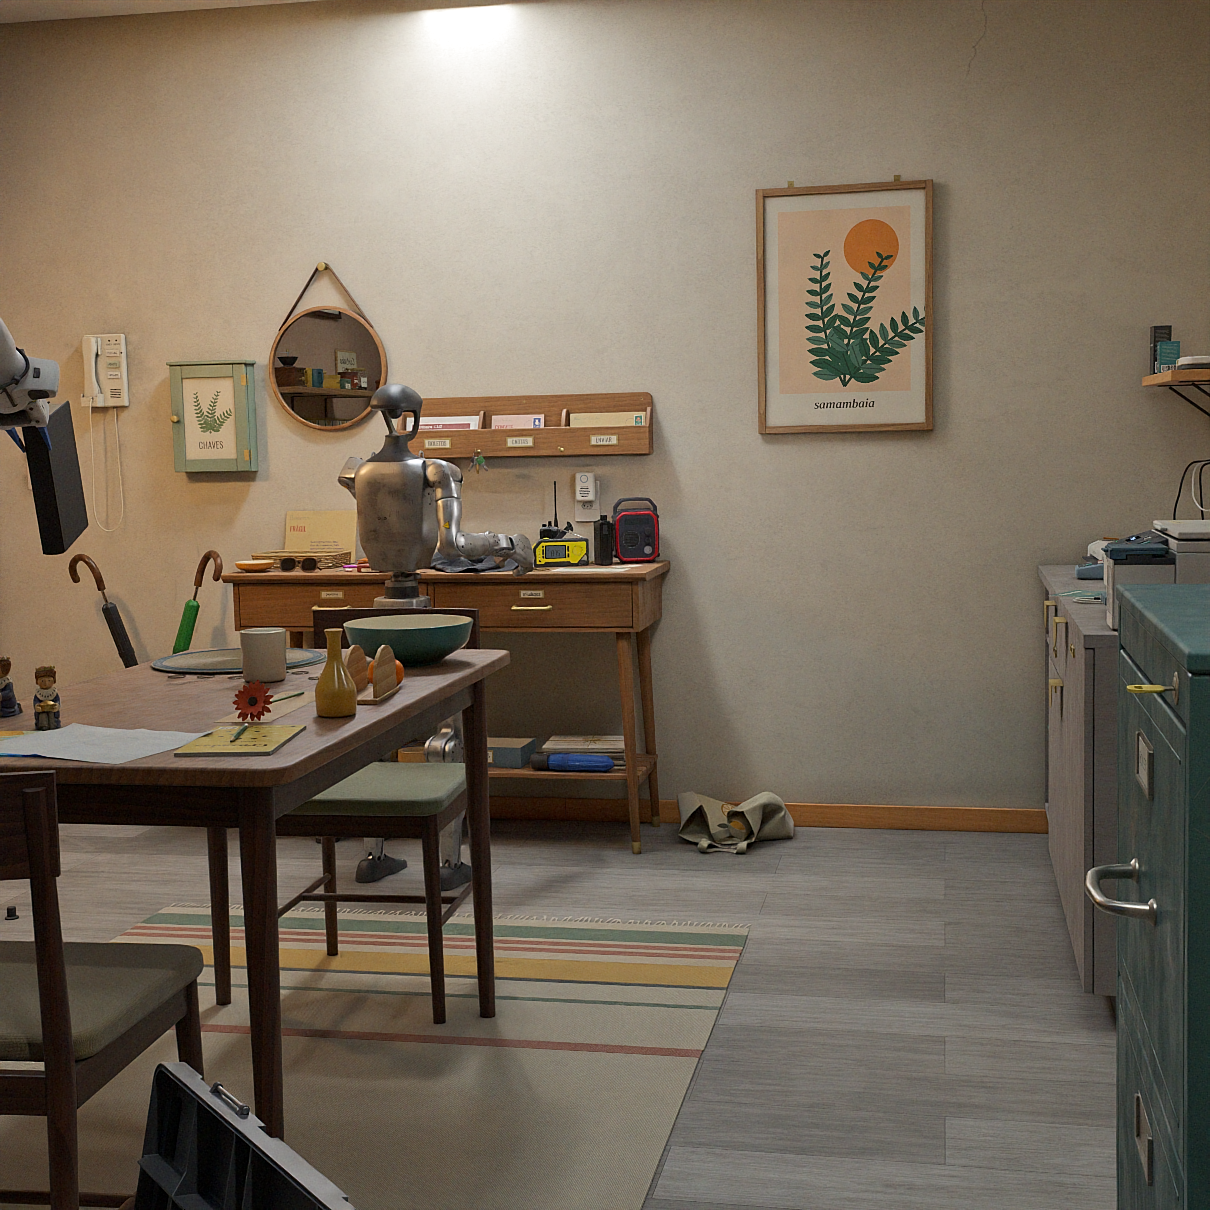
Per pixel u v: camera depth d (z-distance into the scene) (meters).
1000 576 4.748
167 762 2.242
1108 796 3.158
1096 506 4.676
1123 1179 1.521
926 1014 3.339
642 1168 2.662
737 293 4.818
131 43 5.116
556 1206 2.539
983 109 4.630
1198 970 1.098
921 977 3.562
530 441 4.906
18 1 4.909
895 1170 2.646
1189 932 1.097
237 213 5.103
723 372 4.850
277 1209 1.286
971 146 4.646
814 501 4.834
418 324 5.022
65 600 5.353
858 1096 2.938
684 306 4.853
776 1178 2.626
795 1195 2.567
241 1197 1.324
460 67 4.917
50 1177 1.988
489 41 4.891
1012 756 4.793
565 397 4.941
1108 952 3.187
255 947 2.258
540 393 4.967
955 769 4.830
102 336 5.206
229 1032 3.318
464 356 5.003
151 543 5.272
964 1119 2.834
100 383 5.224
